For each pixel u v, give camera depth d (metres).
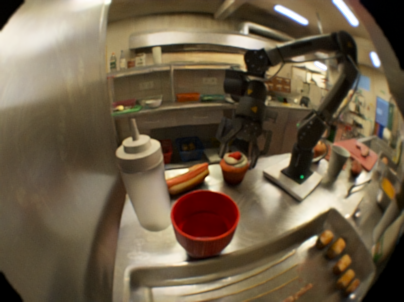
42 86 0.099
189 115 1.430
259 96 0.326
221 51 3.685
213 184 0.382
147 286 0.150
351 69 0.135
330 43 0.149
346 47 0.112
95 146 0.270
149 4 2.264
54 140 0.138
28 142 0.085
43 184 0.106
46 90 0.109
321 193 0.292
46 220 0.094
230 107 1.445
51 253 0.078
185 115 1.423
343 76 0.167
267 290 0.128
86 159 0.228
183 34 2.608
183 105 1.456
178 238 0.166
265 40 2.943
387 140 0.588
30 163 0.087
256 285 0.139
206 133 2.170
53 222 0.106
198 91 1.892
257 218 0.270
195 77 1.803
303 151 0.304
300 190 0.299
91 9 0.144
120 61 1.420
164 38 2.589
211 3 2.439
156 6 2.449
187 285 0.158
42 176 0.107
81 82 0.202
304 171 0.320
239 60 3.912
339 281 0.060
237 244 0.223
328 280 0.086
